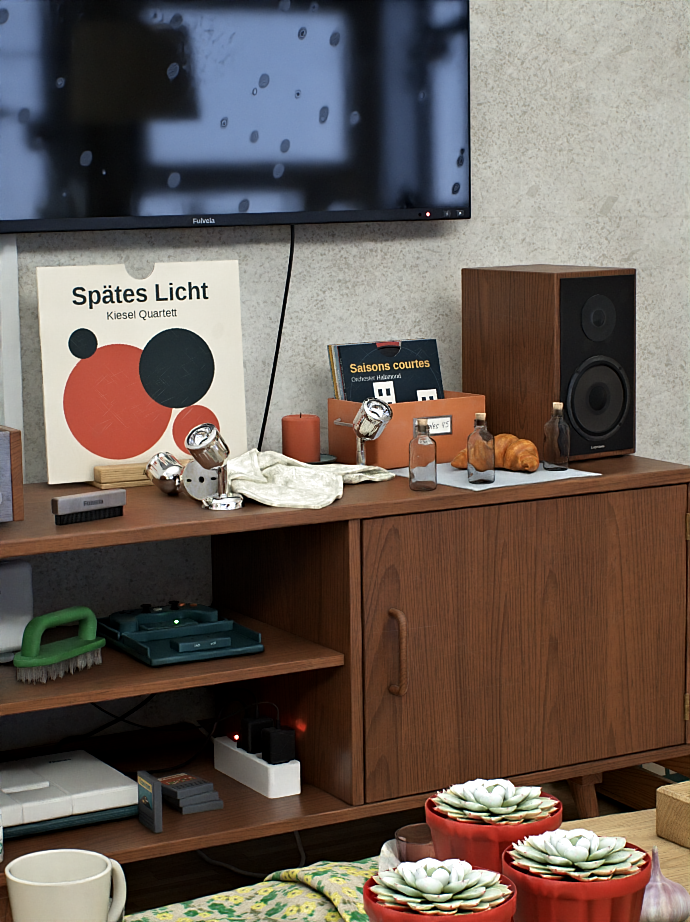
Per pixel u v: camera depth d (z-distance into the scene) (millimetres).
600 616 3103
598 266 3644
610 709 3132
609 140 3625
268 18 3180
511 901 1586
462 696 2996
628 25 3618
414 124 3329
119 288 3060
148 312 3081
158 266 3084
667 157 3692
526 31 3515
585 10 3570
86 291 3038
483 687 3012
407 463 3191
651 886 1798
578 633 3086
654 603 3151
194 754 3201
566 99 3571
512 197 3539
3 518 2693
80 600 3229
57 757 3009
